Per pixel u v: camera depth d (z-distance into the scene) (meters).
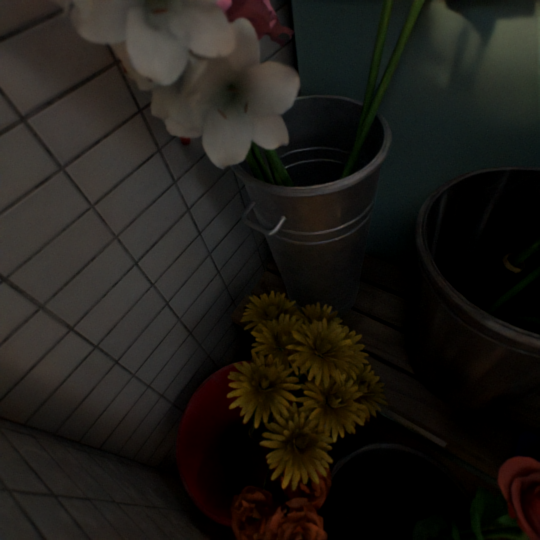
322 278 0.467
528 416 0.461
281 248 0.436
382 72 0.468
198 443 0.603
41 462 0.329
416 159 0.535
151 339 0.511
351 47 0.467
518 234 0.426
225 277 0.623
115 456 0.525
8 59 0.265
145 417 0.564
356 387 0.414
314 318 0.502
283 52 0.541
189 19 0.161
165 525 0.408
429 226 0.385
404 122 0.502
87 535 0.270
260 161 0.369
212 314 0.628
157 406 0.581
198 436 0.606
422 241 0.332
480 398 0.413
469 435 0.457
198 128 0.220
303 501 0.398
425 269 0.320
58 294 0.363
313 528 0.378
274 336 0.442
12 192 0.296
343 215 0.370
